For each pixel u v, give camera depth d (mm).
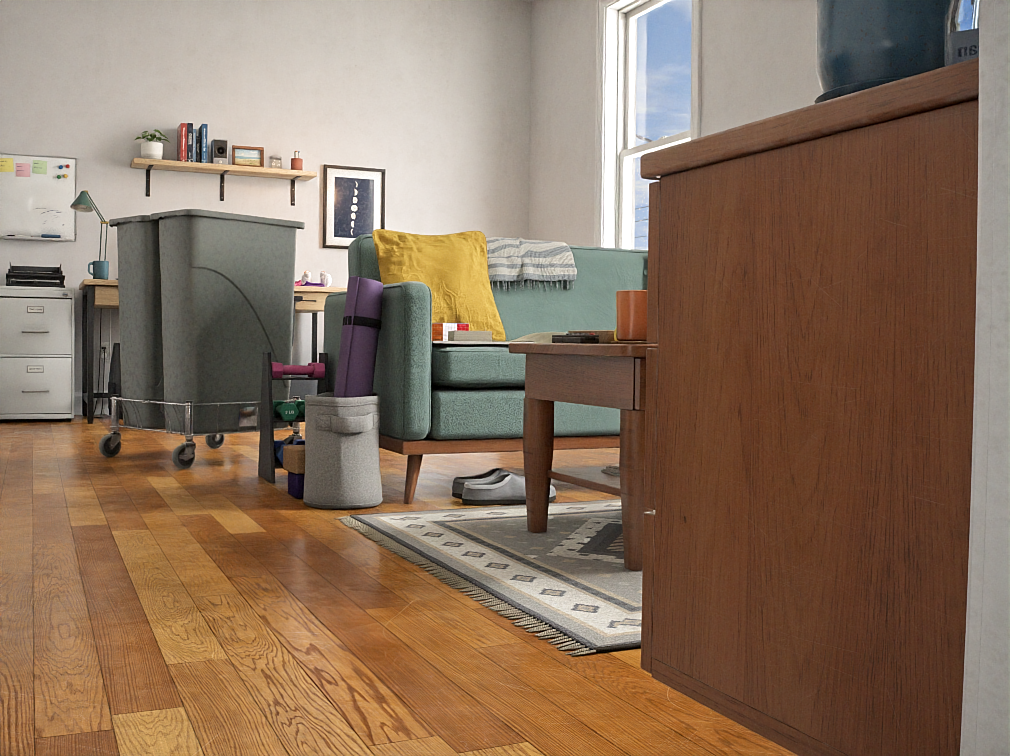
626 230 6095
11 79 5642
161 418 3710
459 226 6804
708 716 1203
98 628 1528
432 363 2796
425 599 1746
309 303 5700
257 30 6208
